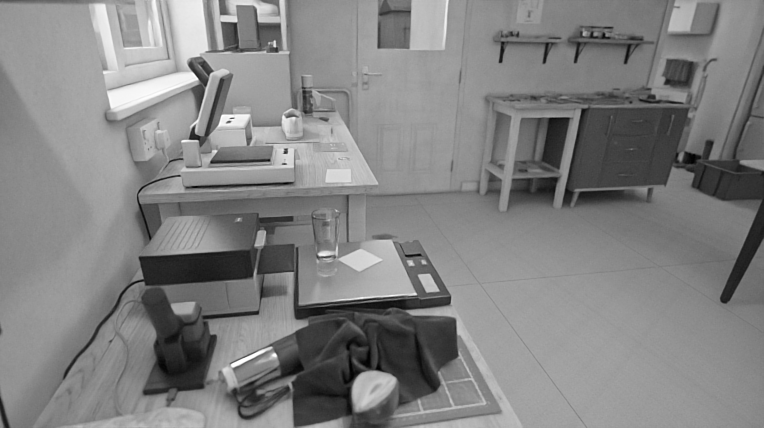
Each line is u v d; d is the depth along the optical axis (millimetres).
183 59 1975
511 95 3326
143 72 1553
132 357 696
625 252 2652
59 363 688
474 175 3629
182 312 653
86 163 813
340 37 2991
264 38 2904
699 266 2495
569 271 2418
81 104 804
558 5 3178
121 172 969
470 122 3428
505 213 3229
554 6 3175
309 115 1997
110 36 1295
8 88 600
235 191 1020
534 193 3674
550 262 2514
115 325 766
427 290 857
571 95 3337
